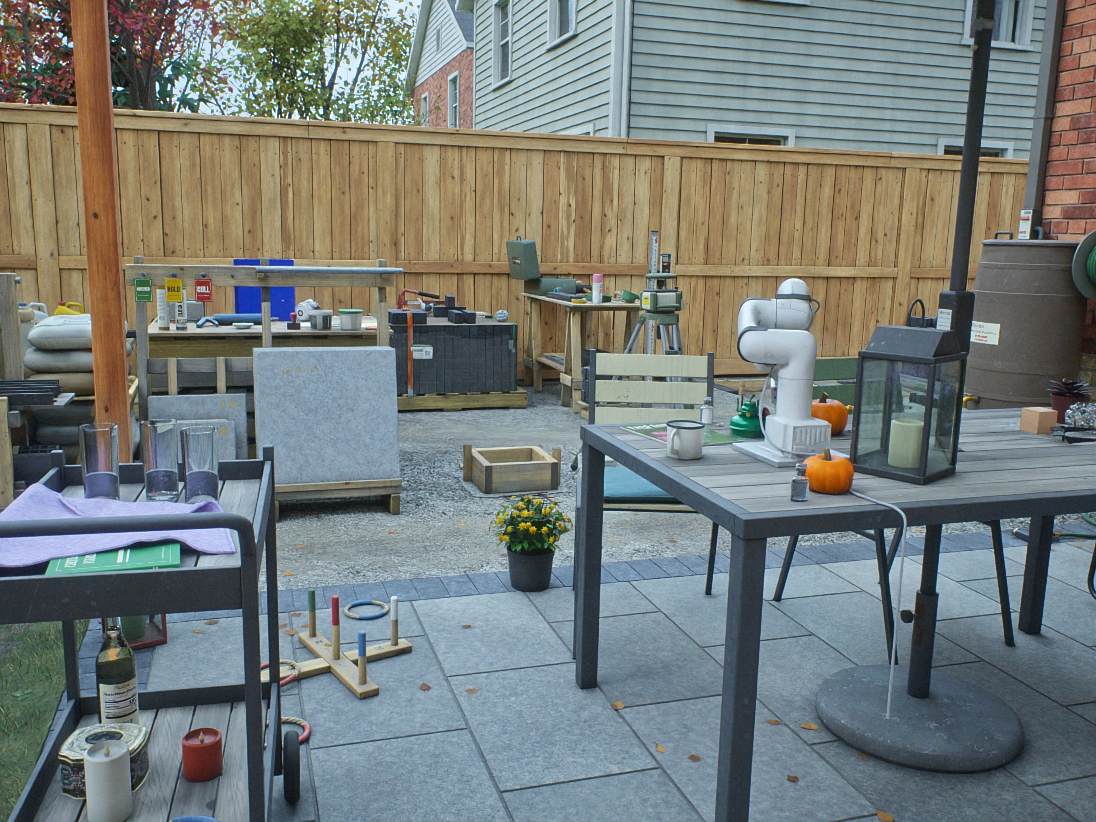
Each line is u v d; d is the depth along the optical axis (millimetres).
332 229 7460
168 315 4421
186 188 7104
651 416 3275
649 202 8198
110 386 2978
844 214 8763
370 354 4324
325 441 4254
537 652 2932
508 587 3465
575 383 6850
